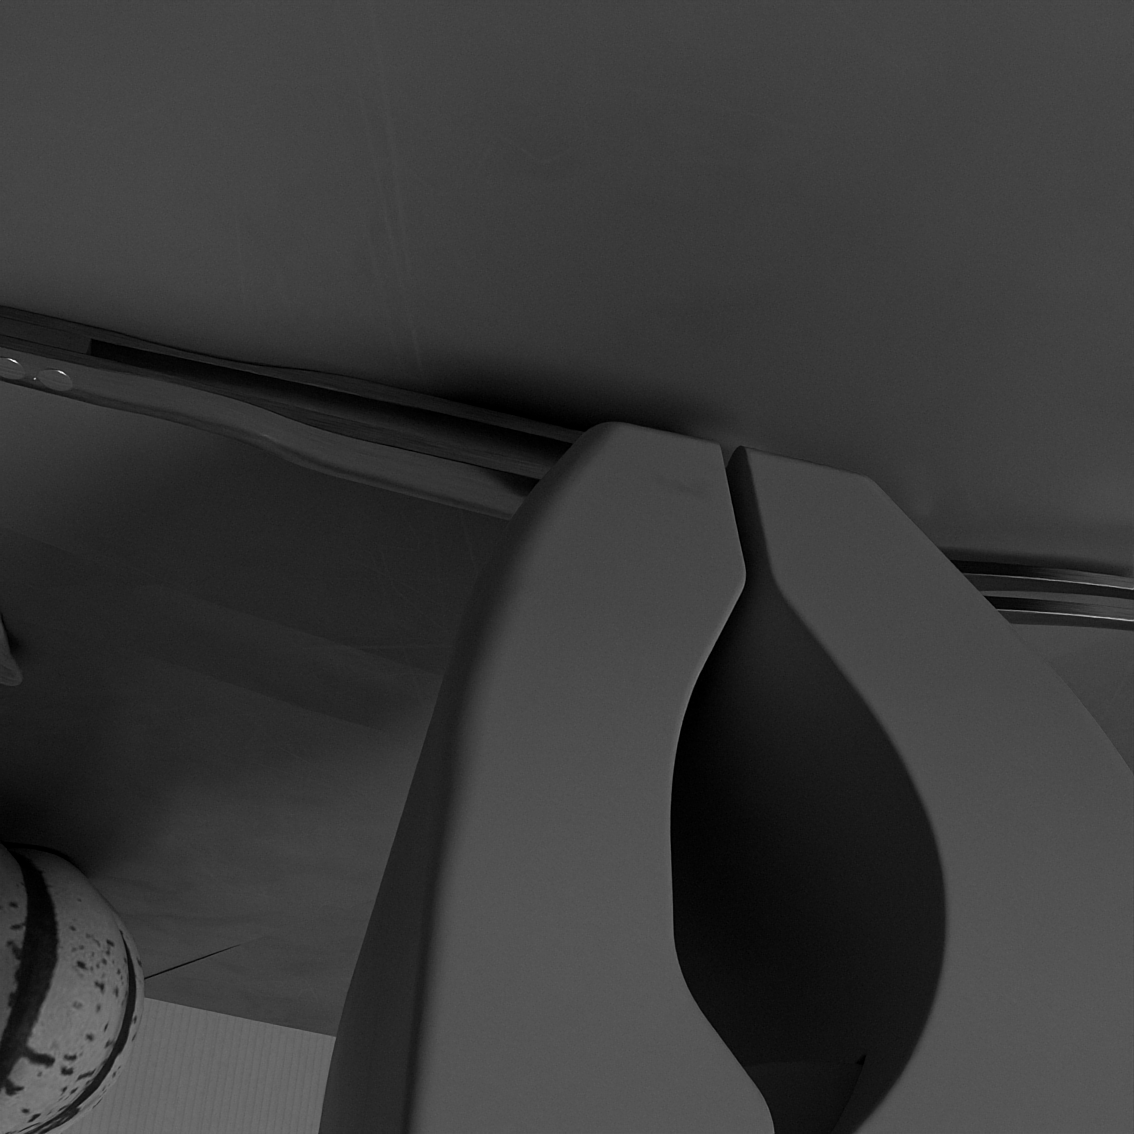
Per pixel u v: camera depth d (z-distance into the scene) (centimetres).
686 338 16.4
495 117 13.6
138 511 20.6
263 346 17.0
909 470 18.5
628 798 10.4
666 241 15.0
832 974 12.3
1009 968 10.2
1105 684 23.9
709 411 17.6
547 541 12.6
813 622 12.6
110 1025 33.3
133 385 16.7
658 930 9.7
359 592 22.5
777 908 13.5
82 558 21.9
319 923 40.0
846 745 12.2
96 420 18.6
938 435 17.8
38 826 33.7
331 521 20.6
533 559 12.3
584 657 11.4
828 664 12.3
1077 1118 9.6
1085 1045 10.0
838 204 14.4
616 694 11.2
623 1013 9.3
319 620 23.4
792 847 13.2
